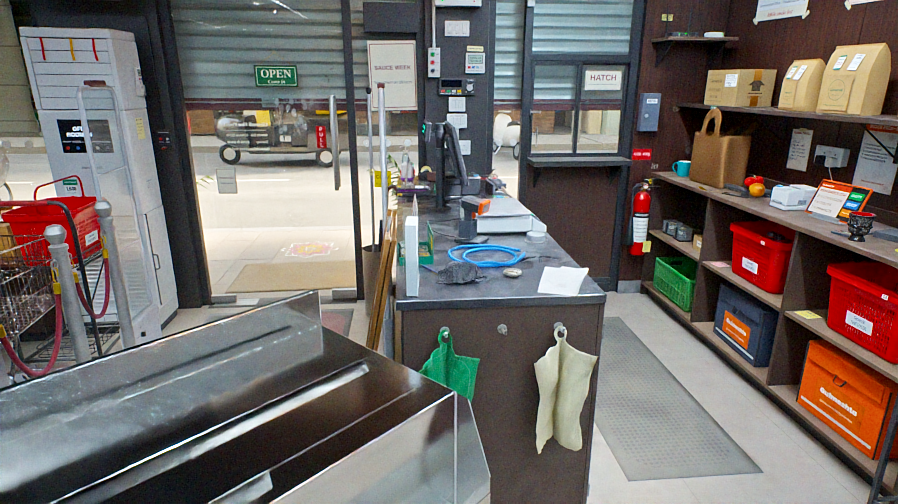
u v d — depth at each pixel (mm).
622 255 3918
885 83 2282
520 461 1753
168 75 3301
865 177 2500
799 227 2367
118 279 2441
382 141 2666
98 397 1097
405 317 1562
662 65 3543
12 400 991
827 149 2669
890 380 2084
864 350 2147
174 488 885
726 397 2704
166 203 3485
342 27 3323
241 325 1300
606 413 2559
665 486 2110
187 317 3573
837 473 2190
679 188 3785
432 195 2951
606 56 3533
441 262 1870
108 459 945
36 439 1009
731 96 3073
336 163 3522
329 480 941
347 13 3303
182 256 3597
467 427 1165
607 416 2536
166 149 3356
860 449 2171
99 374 1089
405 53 3426
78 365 1065
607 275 4023
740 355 2907
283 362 1267
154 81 3267
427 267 1796
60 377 1040
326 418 1066
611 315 3634
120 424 1040
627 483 2124
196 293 3682
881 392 2058
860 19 2513
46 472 915
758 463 2242
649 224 3843
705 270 3206
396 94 3494
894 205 2362
